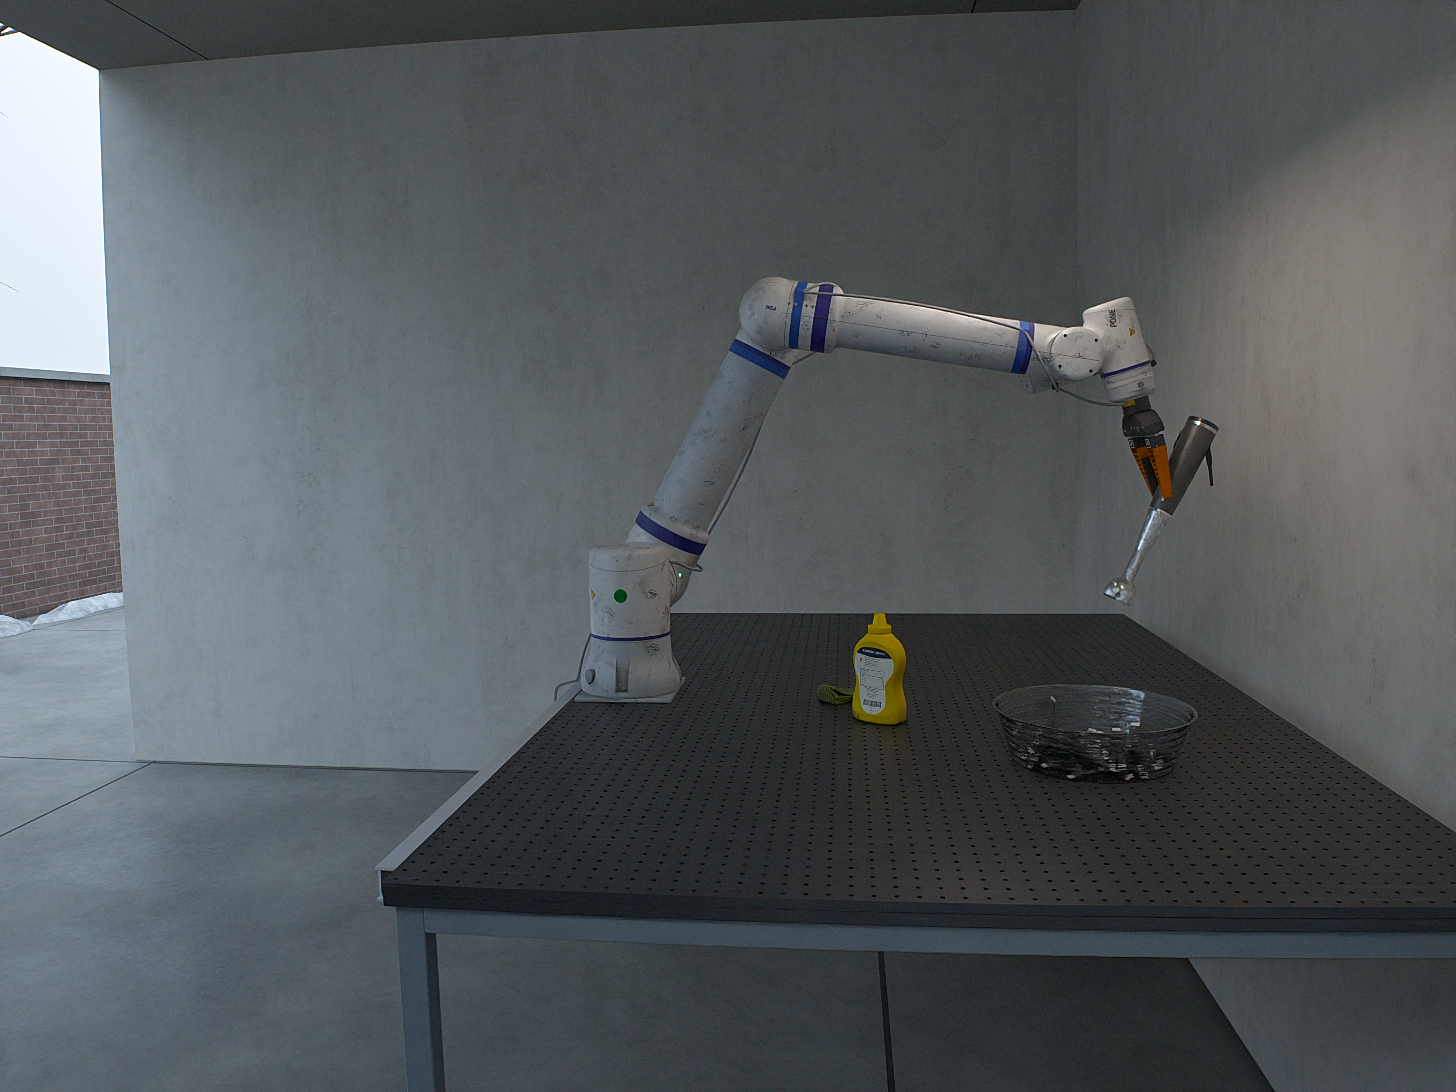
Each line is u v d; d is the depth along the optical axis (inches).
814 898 46.05
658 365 162.08
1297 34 78.08
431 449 166.81
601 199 160.65
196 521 171.89
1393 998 64.84
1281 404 82.98
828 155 156.75
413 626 169.74
